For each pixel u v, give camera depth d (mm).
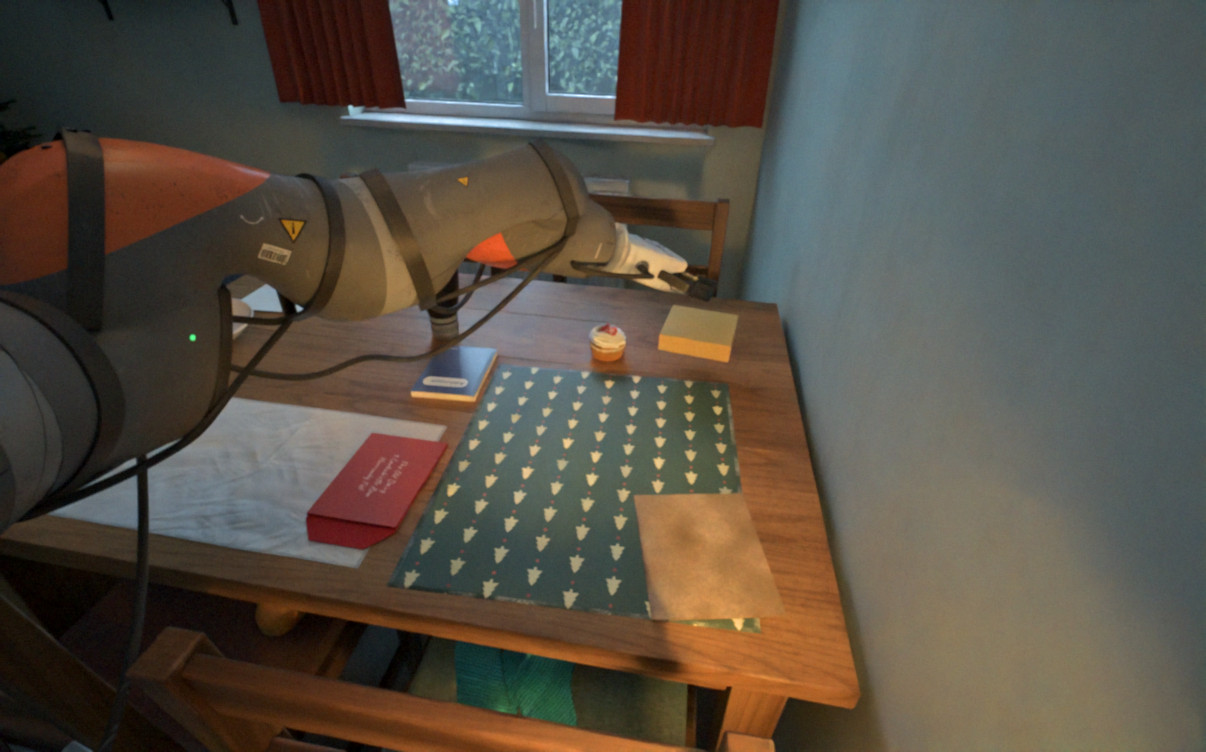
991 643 374
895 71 695
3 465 258
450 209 554
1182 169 269
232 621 874
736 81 1855
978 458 415
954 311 476
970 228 465
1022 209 395
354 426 846
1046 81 384
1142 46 303
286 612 833
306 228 469
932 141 561
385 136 2269
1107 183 317
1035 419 356
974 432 424
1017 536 360
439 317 1032
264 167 2433
